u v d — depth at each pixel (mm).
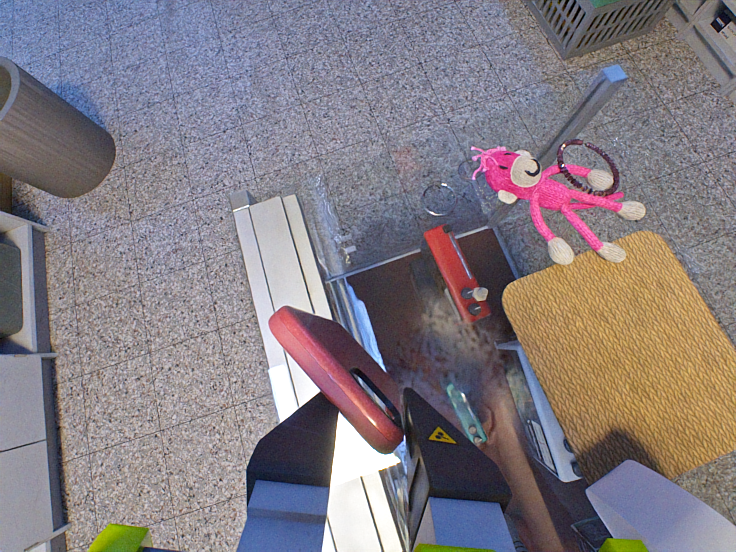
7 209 1486
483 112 1417
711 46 1316
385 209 1342
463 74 1475
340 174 1400
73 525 1138
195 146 1501
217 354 1250
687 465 245
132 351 1282
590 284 285
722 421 250
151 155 1510
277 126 1489
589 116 403
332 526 265
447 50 1517
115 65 1675
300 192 1394
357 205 1357
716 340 265
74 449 1205
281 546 84
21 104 1120
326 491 96
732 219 1212
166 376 1246
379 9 1615
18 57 1761
